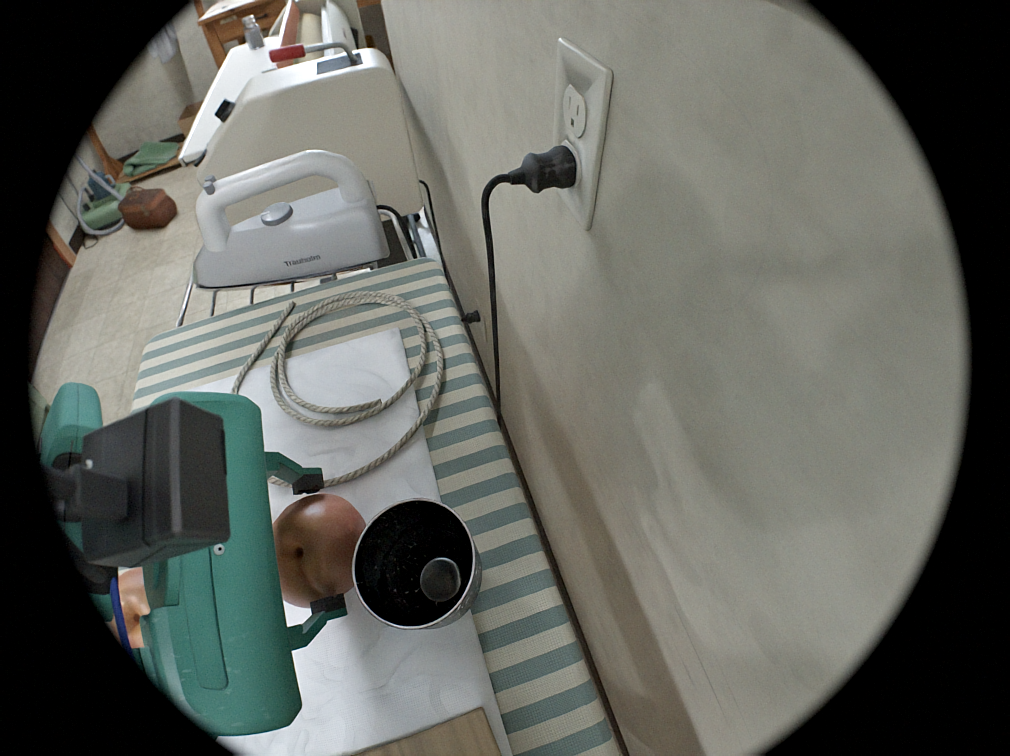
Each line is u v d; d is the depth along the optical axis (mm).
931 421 106
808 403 157
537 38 290
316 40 996
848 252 123
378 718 259
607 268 301
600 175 270
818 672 175
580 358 414
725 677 281
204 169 657
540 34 283
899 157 94
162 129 2589
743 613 240
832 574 161
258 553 224
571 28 241
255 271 515
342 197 506
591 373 396
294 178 460
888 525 128
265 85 627
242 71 1000
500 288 713
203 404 239
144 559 107
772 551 200
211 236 473
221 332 474
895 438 121
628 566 452
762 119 138
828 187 122
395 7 971
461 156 710
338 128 687
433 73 735
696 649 323
